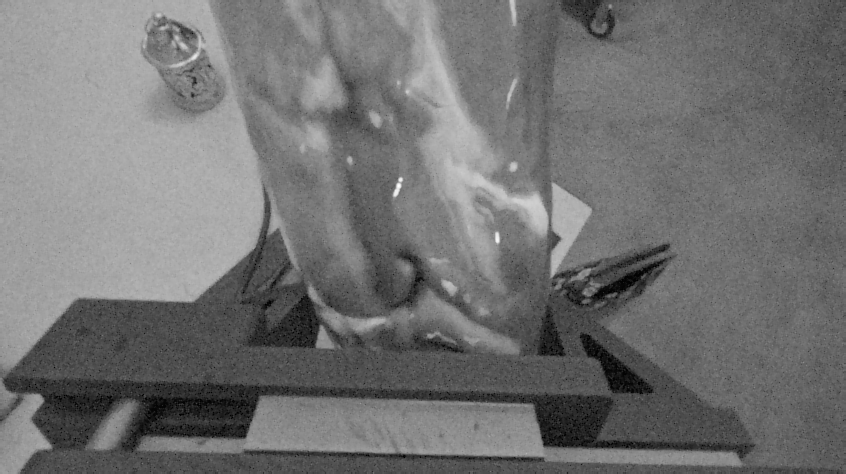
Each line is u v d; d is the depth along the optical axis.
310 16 0.066
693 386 1.286
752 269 1.438
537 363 0.069
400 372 0.066
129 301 0.075
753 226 1.493
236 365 0.066
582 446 0.073
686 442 0.087
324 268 0.086
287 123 0.074
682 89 1.652
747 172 1.564
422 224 0.080
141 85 0.492
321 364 0.067
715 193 1.518
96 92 0.483
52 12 0.508
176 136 0.478
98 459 0.054
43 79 0.480
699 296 1.383
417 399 0.065
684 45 1.727
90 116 0.473
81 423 0.069
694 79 1.676
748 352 1.342
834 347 1.384
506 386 0.065
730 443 0.088
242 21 0.069
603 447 0.088
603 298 1.090
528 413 0.065
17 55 0.485
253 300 0.103
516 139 0.079
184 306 0.075
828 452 1.273
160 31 0.410
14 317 0.401
